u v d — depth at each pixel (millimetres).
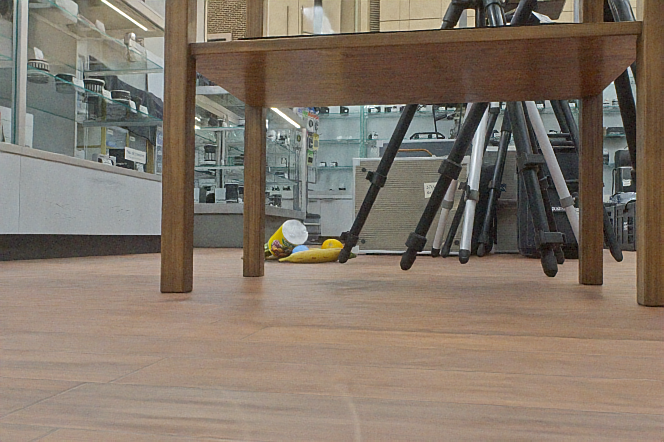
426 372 337
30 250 1714
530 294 811
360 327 501
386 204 2430
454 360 371
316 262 1659
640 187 693
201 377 320
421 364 358
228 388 298
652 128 680
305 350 398
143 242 2350
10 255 1636
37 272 1156
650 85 681
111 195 2075
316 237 5312
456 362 365
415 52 769
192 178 800
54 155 1767
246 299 710
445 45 739
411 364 358
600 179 989
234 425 240
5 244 1617
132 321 522
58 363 351
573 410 266
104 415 251
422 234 1351
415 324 522
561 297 774
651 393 296
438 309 632
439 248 2227
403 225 2411
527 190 1262
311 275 1152
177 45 783
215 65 837
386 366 352
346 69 850
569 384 313
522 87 942
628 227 3946
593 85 925
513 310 630
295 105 1089
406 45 741
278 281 993
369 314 585
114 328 482
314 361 364
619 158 4803
